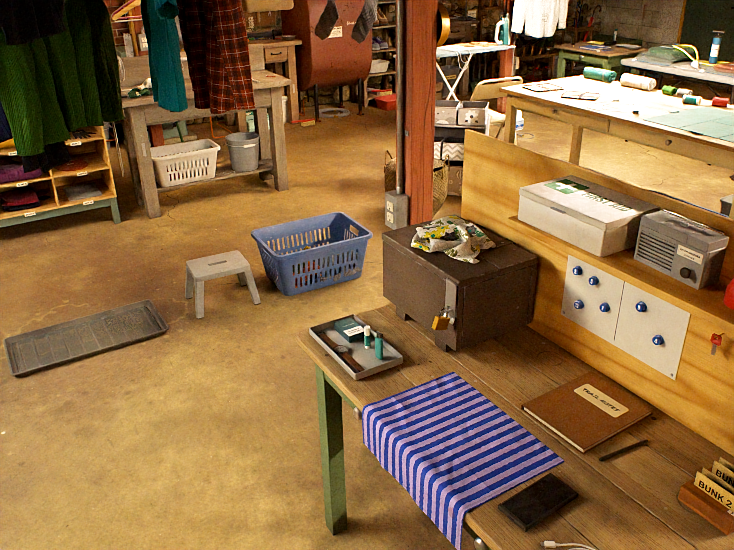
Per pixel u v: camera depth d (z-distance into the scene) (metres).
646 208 1.432
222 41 2.862
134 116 4.451
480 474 1.410
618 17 9.434
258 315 3.529
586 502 1.334
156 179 4.916
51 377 3.058
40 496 2.396
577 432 1.500
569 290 1.751
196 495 2.391
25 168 2.772
